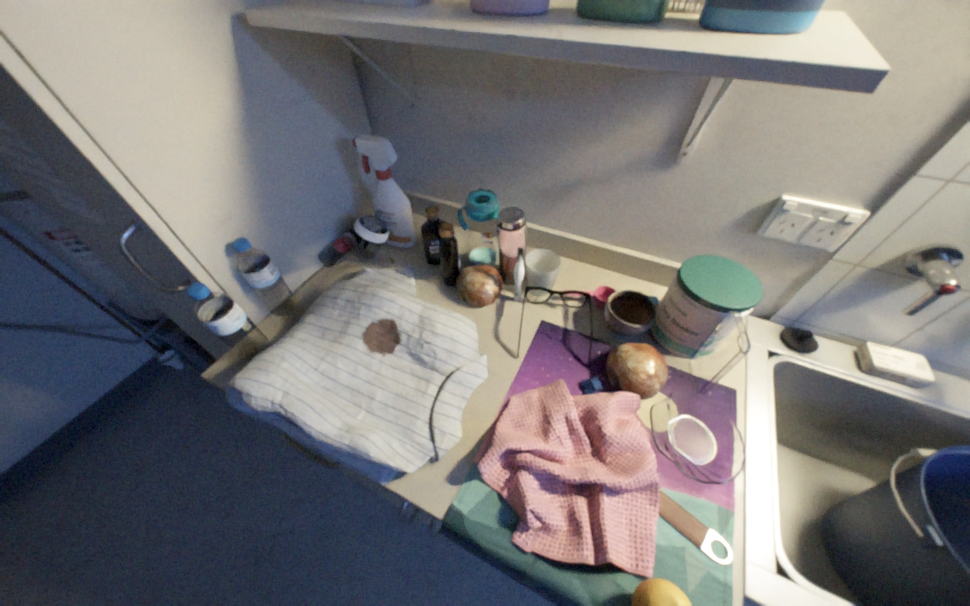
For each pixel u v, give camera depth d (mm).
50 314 1279
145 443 1465
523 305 662
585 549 431
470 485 504
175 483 1359
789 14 326
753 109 499
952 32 380
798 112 480
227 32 510
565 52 355
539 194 755
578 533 448
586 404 548
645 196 655
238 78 542
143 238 565
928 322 582
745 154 540
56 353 1329
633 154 613
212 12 487
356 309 648
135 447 1454
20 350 1241
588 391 588
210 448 1445
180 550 1215
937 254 504
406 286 765
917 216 495
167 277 683
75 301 1328
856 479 742
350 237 835
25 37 358
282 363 567
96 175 456
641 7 374
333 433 498
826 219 544
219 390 1620
